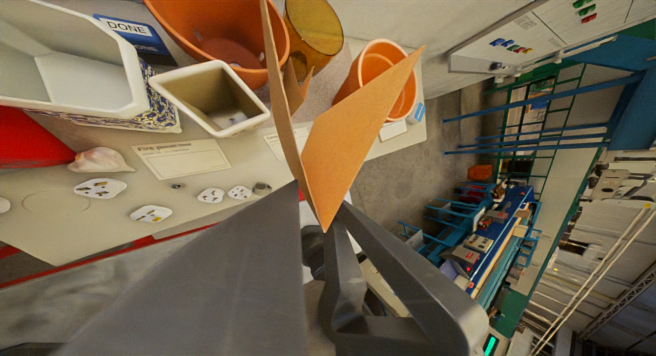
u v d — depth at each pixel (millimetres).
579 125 2509
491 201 3226
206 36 301
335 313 51
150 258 326
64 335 285
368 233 54
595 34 1017
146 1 185
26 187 245
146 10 269
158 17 193
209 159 359
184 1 239
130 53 191
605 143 1586
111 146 281
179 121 320
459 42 703
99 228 294
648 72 1251
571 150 2701
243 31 308
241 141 387
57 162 241
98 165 249
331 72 471
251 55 353
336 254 61
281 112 58
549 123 2733
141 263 320
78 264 291
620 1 645
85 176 272
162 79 197
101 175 282
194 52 221
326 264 63
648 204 2445
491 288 2351
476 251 2082
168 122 277
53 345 277
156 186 323
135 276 319
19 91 196
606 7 668
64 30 185
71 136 256
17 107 174
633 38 1239
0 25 176
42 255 266
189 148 336
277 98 58
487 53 884
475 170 3706
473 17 540
